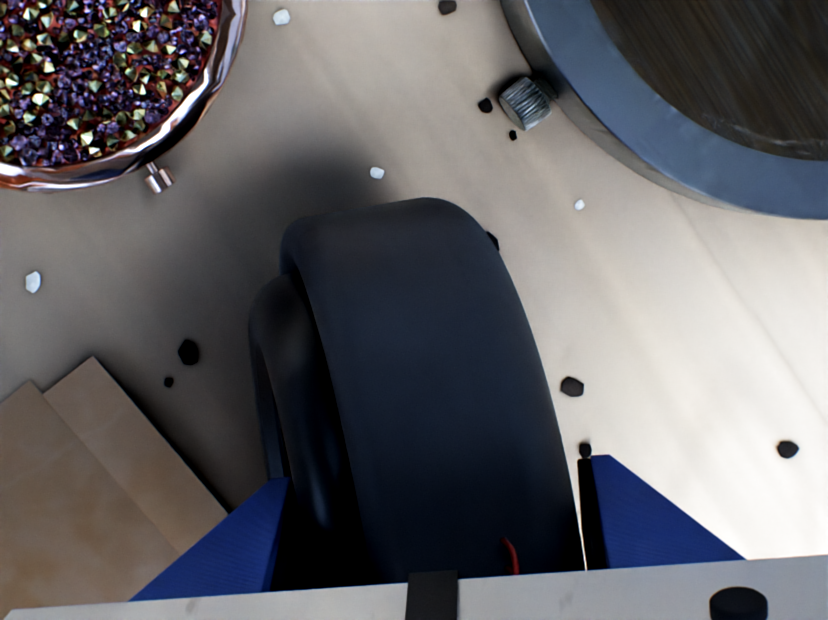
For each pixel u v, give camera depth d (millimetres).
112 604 200
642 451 339
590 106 312
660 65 316
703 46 317
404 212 271
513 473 240
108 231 319
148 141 305
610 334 336
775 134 321
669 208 336
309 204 324
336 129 324
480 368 244
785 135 321
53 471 320
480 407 242
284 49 321
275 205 323
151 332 321
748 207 318
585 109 314
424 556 238
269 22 320
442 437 240
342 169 325
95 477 321
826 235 342
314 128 323
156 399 323
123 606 200
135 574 324
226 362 324
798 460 345
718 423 341
